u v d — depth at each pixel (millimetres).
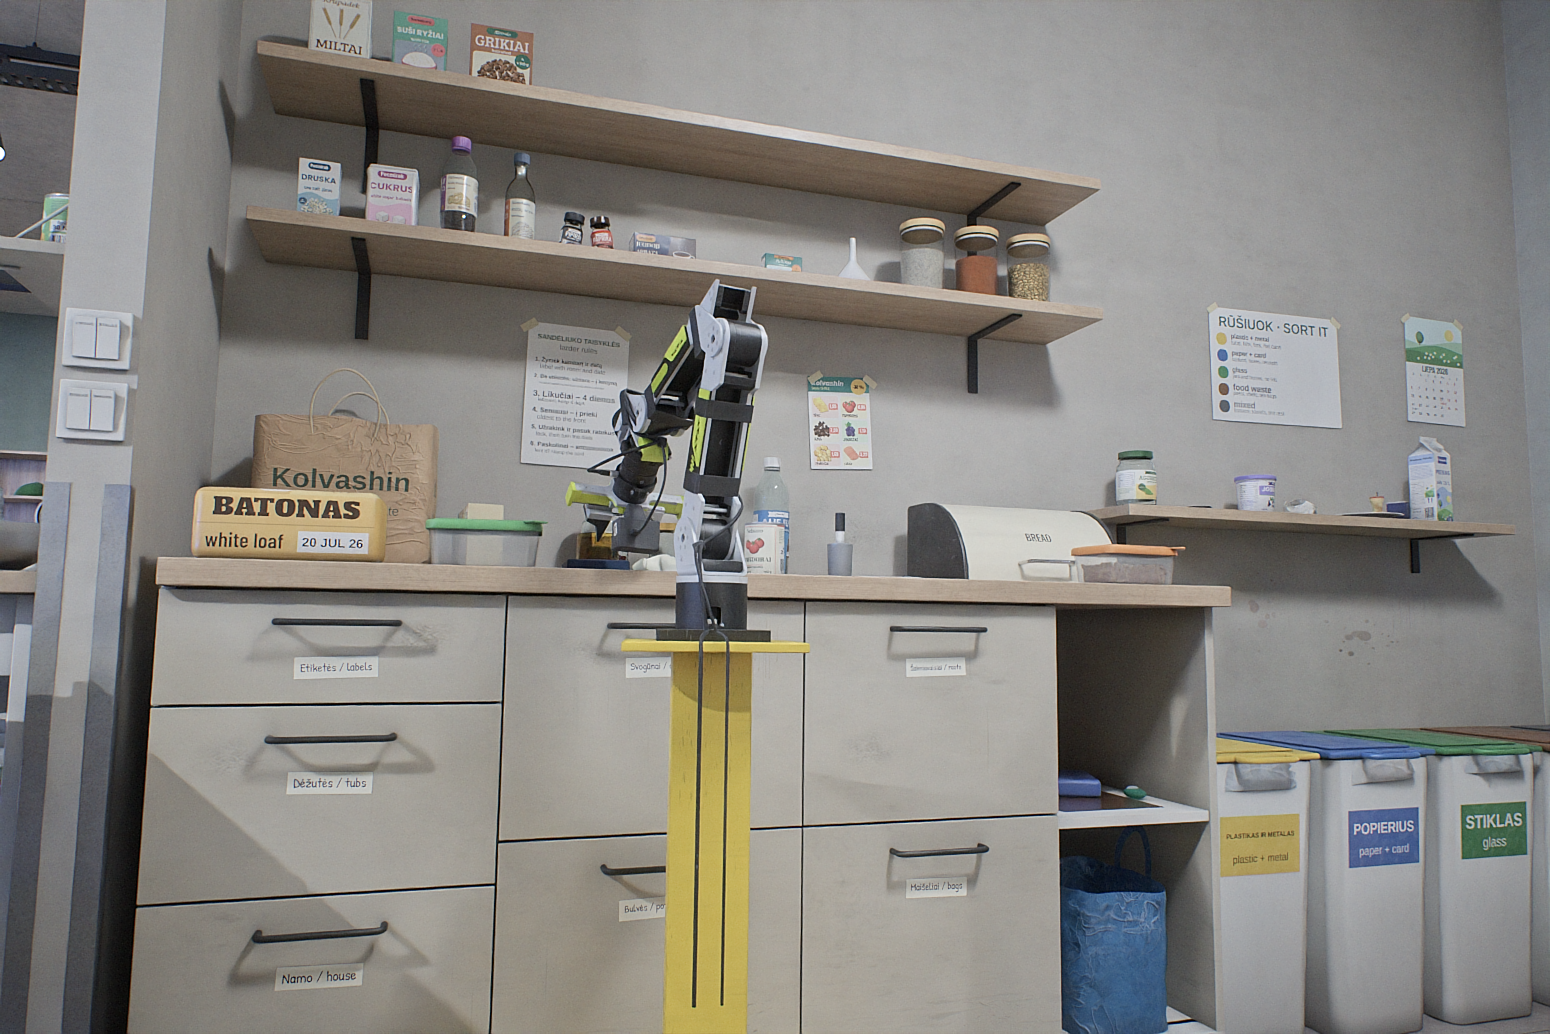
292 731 1475
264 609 1478
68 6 3835
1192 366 2727
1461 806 2258
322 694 1491
